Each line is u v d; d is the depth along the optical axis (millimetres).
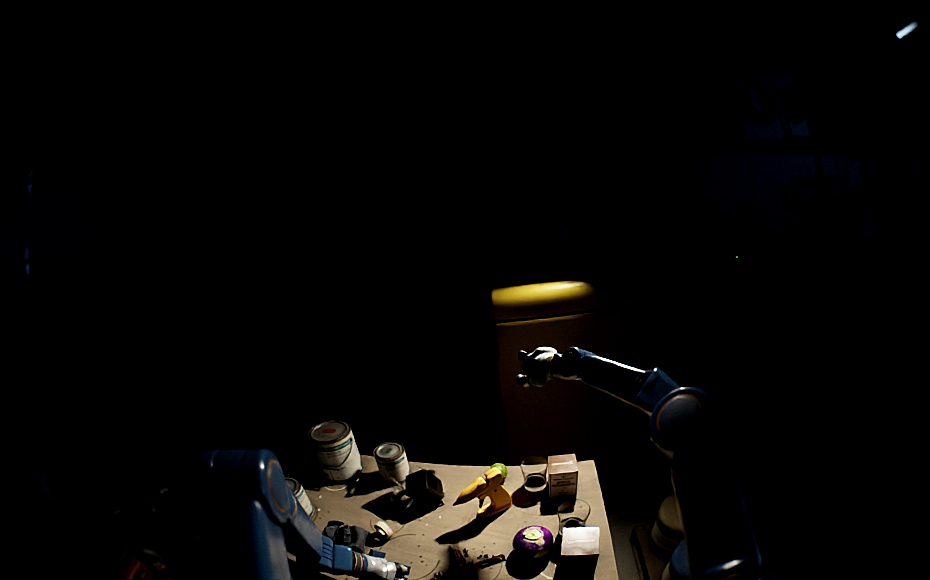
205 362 2222
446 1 2031
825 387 1088
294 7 1673
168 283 1877
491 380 2827
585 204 2605
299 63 2455
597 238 2249
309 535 283
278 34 1923
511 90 2686
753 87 2084
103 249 1238
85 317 979
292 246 3303
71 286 876
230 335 2626
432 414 2509
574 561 381
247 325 2748
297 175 2951
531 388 1234
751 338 1537
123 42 927
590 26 2425
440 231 2898
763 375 1736
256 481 194
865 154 1514
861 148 1538
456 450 1930
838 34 966
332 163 3115
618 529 955
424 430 2244
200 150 2374
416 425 2331
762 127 2105
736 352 1991
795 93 1857
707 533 140
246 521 153
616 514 1063
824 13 861
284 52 2091
